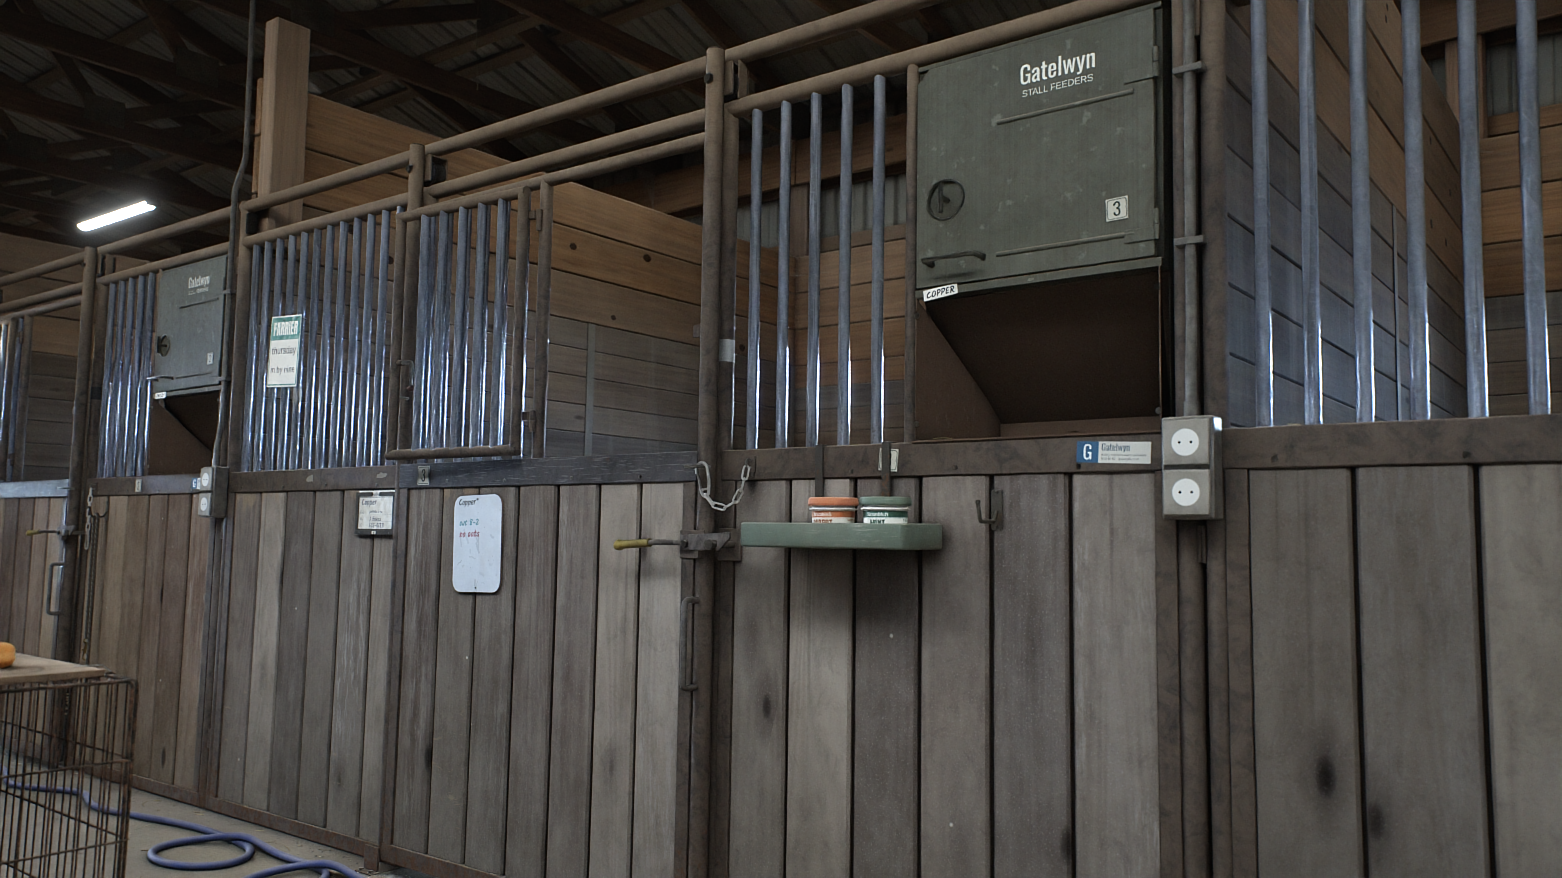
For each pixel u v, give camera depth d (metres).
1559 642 1.829
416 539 3.557
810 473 2.730
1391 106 3.719
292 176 4.566
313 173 4.735
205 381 4.560
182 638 4.527
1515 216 4.971
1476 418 1.914
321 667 3.925
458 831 3.325
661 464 2.943
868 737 2.584
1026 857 2.333
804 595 2.719
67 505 5.090
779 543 2.557
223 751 4.267
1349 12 2.097
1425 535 1.950
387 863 3.592
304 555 4.041
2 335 5.583
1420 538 1.954
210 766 4.301
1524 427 1.873
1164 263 2.271
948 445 2.509
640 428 6.164
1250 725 2.090
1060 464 2.348
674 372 6.390
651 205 8.157
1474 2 1.983
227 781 4.231
